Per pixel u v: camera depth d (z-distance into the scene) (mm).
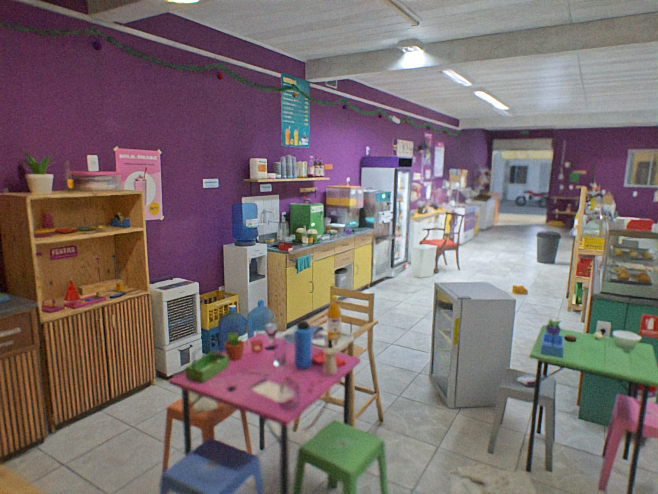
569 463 2683
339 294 3040
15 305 2562
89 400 3073
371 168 6942
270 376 2160
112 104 3417
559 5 3560
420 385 3621
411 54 4788
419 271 7130
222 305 4214
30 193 2840
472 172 13401
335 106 6230
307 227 5307
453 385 3234
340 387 3571
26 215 2642
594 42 3917
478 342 3186
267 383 2088
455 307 3122
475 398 3268
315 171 5744
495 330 3179
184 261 4193
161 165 3859
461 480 2500
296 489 2118
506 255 9144
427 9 3691
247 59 4629
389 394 3471
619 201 13173
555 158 13891
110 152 3445
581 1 3469
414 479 2527
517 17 3854
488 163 14965
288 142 5375
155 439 2861
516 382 2757
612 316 2956
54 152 3092
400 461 2680
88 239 3358
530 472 2599
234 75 4421
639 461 2710
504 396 2700
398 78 6549
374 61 5021
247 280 4430
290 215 5415
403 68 4857
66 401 2935
